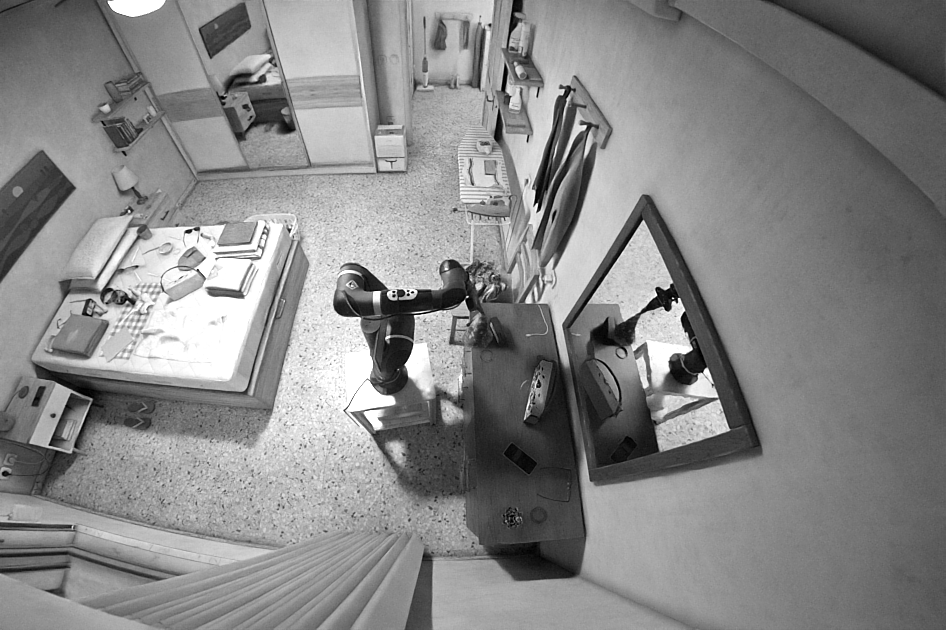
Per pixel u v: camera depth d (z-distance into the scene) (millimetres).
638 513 893
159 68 2627
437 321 2746
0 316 1600
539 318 1796
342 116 3264
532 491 1310
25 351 1770
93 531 1170
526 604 927
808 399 434
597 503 1160
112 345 1877
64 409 1967
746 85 540
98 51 2147
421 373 1783
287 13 2399
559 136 1515
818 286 428
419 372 1786
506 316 1799
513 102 2212
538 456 1394
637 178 980
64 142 2003
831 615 318
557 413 1505
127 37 2333
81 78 2047
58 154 1967
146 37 2369
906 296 297
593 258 1314
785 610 392
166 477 1939
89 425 2071
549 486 1321
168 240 2439
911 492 263
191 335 1964
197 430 2148
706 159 680
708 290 692
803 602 366
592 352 1271
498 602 966
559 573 1300
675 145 787
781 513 449
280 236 2500
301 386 2393
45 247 1932
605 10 1068
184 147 3400
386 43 3144
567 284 1597
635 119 965
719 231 655
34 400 1638
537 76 1883
